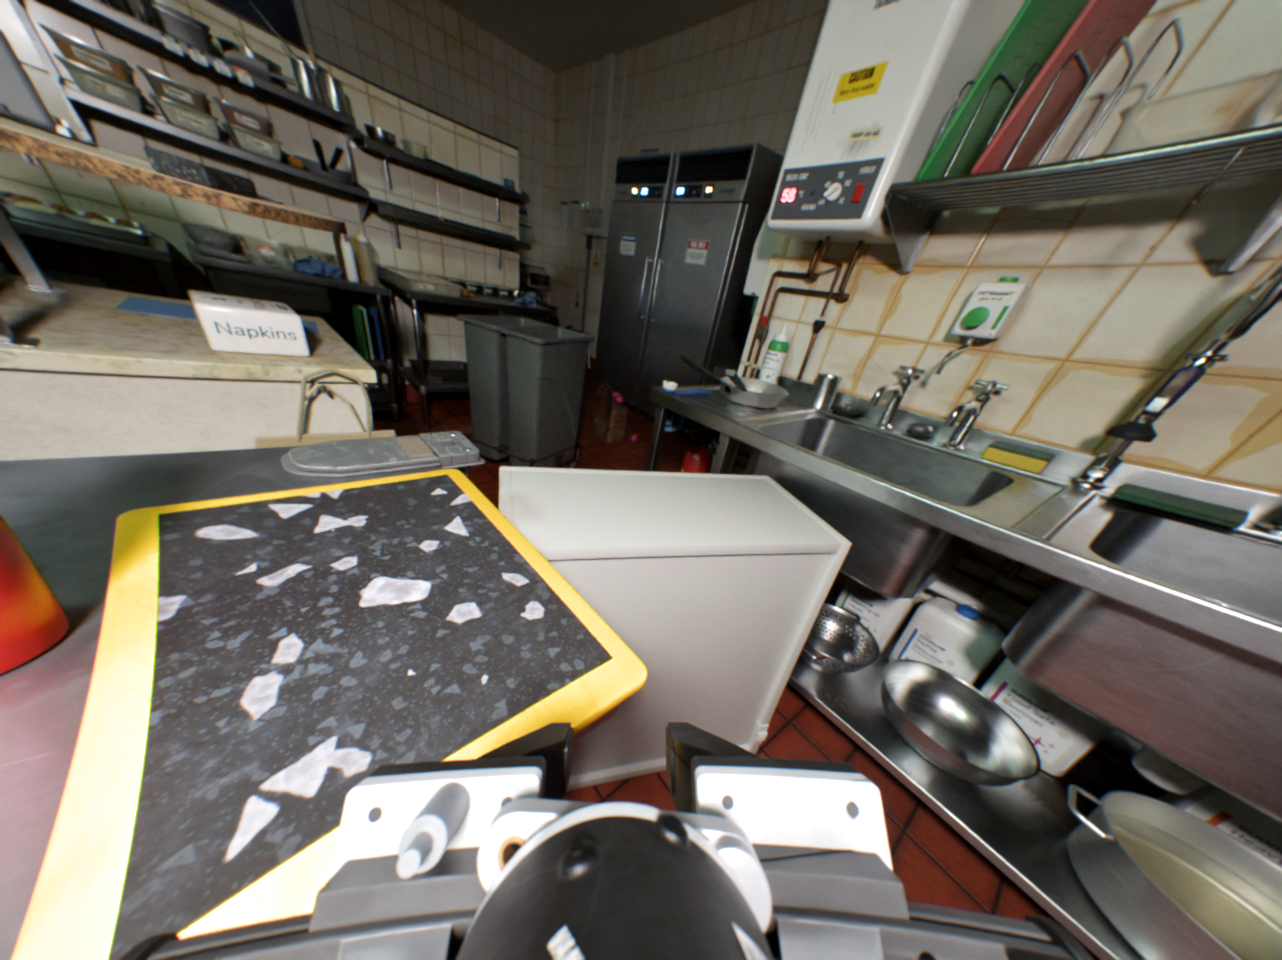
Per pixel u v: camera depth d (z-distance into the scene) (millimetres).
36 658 340
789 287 1704
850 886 97
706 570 909
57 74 2233
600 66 4781
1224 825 1056
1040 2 1029
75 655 343
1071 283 1211
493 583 433
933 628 1330
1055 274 1227
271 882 236
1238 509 1099
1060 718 1176
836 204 1289
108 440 1007
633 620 926
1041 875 1017
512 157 3236
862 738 1193
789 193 1382
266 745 284
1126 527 1109
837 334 1625
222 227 2592
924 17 1125
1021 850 1048
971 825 1065
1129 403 1179
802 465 1129
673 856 73
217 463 583
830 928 93
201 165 889
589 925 59
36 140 790
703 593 942
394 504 532
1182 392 1028
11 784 279
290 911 229
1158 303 1133
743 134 3692
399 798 105
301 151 2642
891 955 94
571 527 827
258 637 348
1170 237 1115
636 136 4559
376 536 472
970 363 1365
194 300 1061
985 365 1343
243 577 399
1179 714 819
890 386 1352
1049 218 1225
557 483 985
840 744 1392
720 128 3839
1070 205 1201
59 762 287
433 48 4651
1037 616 925
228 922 226
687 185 3176
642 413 4369
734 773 107
